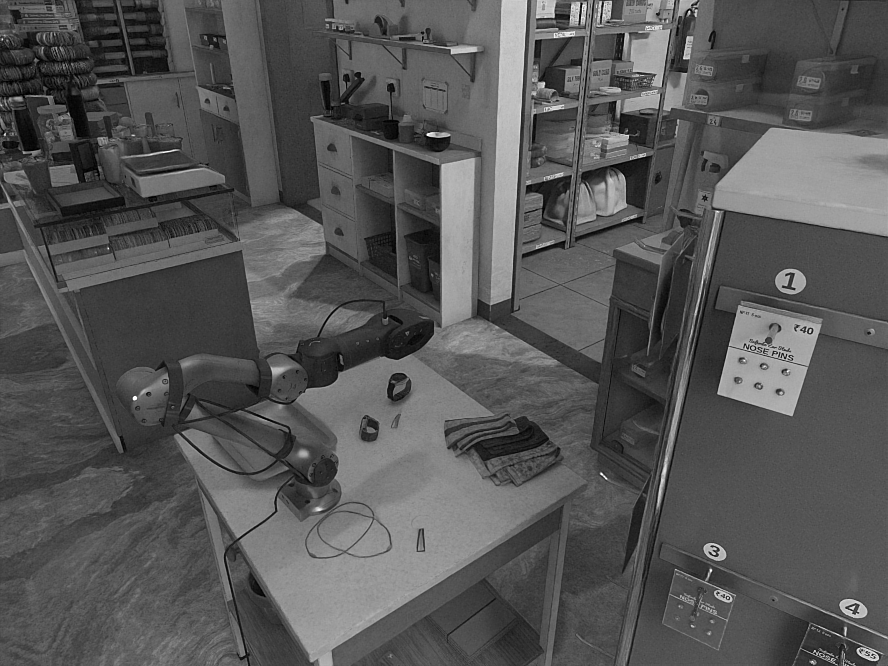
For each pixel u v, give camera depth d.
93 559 2.084
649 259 1.982
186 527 2.203
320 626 1.011
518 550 1.281
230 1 4.550
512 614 1.593
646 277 1.999
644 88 4.350
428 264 3.502
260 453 1.375
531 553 2.099
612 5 4.218
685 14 4.797
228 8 4.560
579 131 4.052
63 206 2.117
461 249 3.303
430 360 3.149
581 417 2.741
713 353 0.540
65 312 2.806
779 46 1.923
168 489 2.366
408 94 3.488
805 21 1.848
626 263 2.046
